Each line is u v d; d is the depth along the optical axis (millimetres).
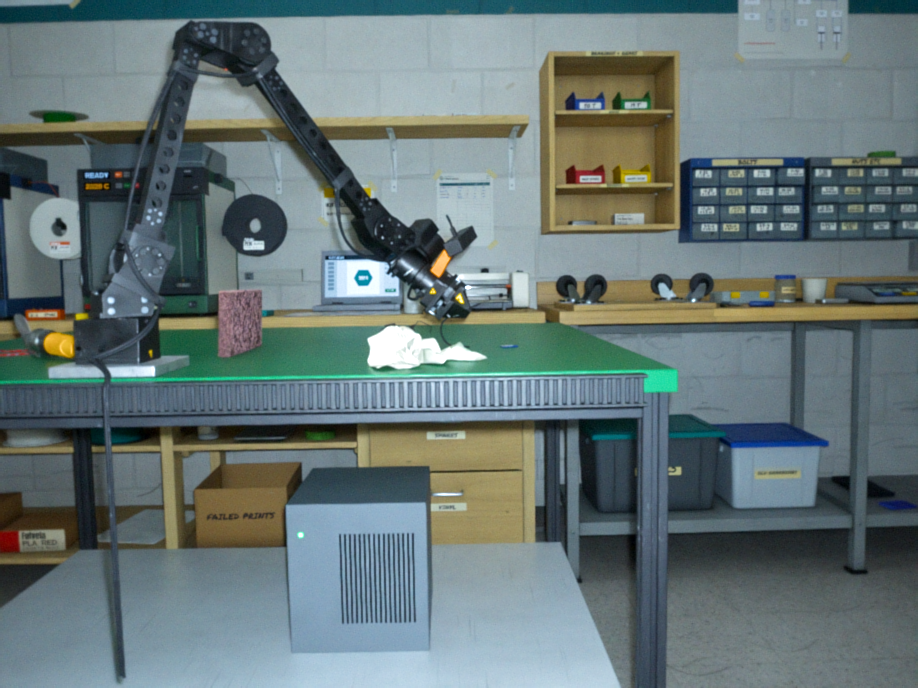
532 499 2523
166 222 2661
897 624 2240
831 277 3076
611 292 3063
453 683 1518
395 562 1637
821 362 3127
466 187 3039
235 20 2976
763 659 2058
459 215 3046
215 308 2580
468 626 1769
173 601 1930
